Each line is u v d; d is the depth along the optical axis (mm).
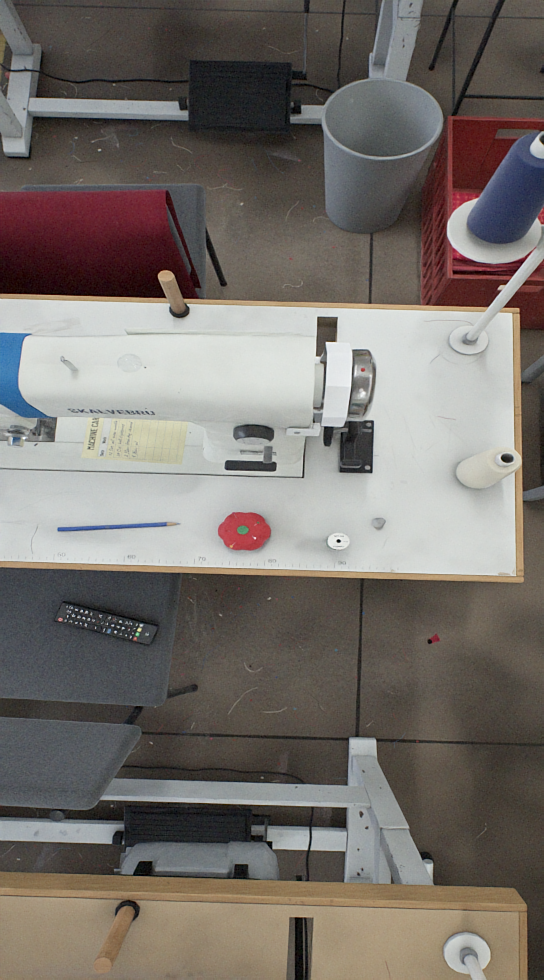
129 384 539
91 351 544
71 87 1752
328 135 1338
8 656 1040
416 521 780
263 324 827
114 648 1042
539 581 1506
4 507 786
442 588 1505
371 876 1346
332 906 704
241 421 600
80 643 1043
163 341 545
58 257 880
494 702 1458
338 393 549
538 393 1589
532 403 1585
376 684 1466
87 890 710
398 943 696
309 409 549
